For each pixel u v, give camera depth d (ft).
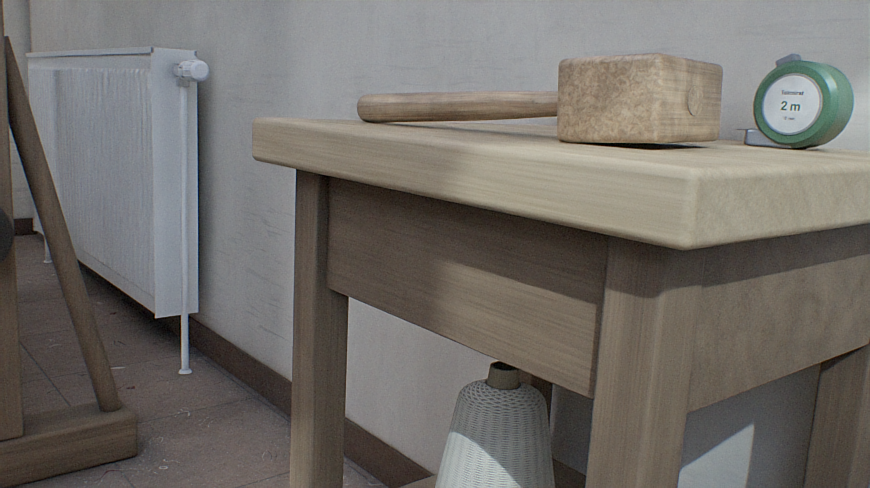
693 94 1.675
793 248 1.634
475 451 2.371
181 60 5.455
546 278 1.589
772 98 1.989
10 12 9.834
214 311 5.957
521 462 2.358
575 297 1.531
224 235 5.701
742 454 2.562
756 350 1.609
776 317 1.640
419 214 1.907
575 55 2.986
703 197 1.174
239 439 4.682
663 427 1.404
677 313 1.367
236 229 5.529
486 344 1.749
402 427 4.093
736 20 2.463
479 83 3.423
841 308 1.846
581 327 1.525
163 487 4.079
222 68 5.507
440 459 3.855
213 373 5.736
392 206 1.994
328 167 1.964
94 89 6.422
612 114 1.615
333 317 2.332
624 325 1.394
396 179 1.739
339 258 2.217
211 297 5.982
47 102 7.698
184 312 5.620
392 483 4.161
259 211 5.220
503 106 1.954
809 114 1.919
